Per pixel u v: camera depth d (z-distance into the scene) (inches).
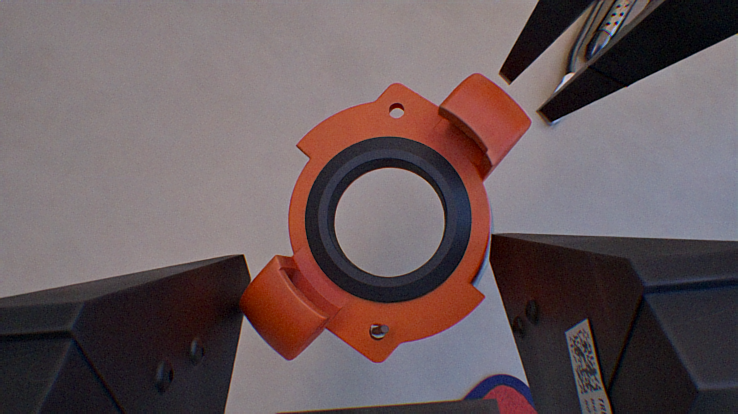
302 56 13.66
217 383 5.04
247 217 12.34
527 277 4.88
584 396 3.61
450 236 6.11
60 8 13.18
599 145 14.04
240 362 11.45
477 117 5.61
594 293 3.33
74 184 12.04
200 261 5.61
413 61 14.03
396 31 14.21
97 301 3.06
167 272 4.48
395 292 6.12
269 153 12.83
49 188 11.95
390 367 11.82
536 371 4.82
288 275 6.24
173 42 13.31
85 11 13.24
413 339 6.14
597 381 3.36
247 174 12.62
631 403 2.96
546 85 14.35
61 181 12.02
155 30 13.34
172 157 12.50
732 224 13.91
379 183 12.97
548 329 4.36
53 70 12.72
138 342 3.52
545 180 13.56
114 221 11.93
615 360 3.09
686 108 14.73
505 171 13.49
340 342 11.83
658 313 2.62
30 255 11.50
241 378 11.37
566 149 13.88
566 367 3.98
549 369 4.41
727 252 2.80
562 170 13.70
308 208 6.38
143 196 12.17
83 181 12.09
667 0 4.68
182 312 4.33
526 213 13.25
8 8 13.01
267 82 13.33
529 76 14.36
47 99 12.50
